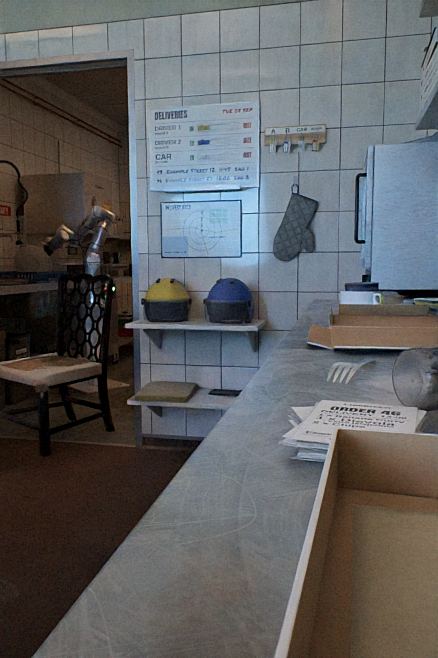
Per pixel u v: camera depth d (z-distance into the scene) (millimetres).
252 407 535
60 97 5957
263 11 2775
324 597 227
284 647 143
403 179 2066
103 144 7058
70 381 3162
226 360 3018
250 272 2936
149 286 3068
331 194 2801
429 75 1697
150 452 3108
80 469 2859
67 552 2040
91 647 203
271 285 2919
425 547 265
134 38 2932
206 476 364
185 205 2958
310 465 382
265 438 441
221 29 2829
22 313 4458
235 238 2919
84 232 4811
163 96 2933
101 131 6862
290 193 2845
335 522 292
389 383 636
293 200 2805
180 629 212
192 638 207
